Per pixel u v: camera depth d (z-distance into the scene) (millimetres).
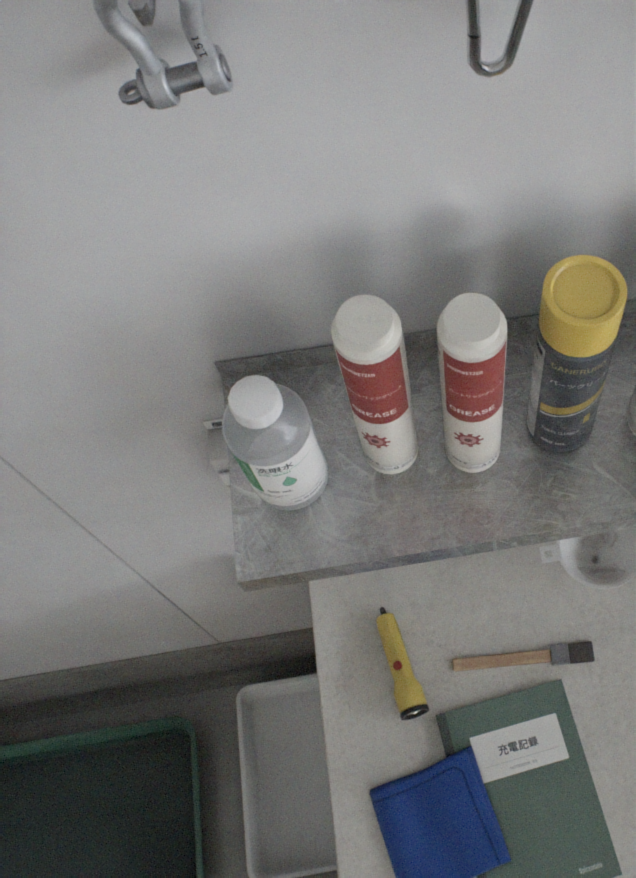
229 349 918
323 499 908
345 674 1323
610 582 1252
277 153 687
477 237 820
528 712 1292
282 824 2016
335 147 691
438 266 849
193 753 1992
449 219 790
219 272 804
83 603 1551
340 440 933
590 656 1322
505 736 1280
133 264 775
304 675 2142
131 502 1212
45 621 1604
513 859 1220
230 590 1622
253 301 851
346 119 668
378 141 693
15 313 809
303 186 723
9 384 909
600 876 1211
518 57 642
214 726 2098
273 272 816
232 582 1583
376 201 754
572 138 725
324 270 826
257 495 910
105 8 500
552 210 803
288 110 651
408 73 639
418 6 591
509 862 1218
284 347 931
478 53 568
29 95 603
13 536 1248
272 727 2095
